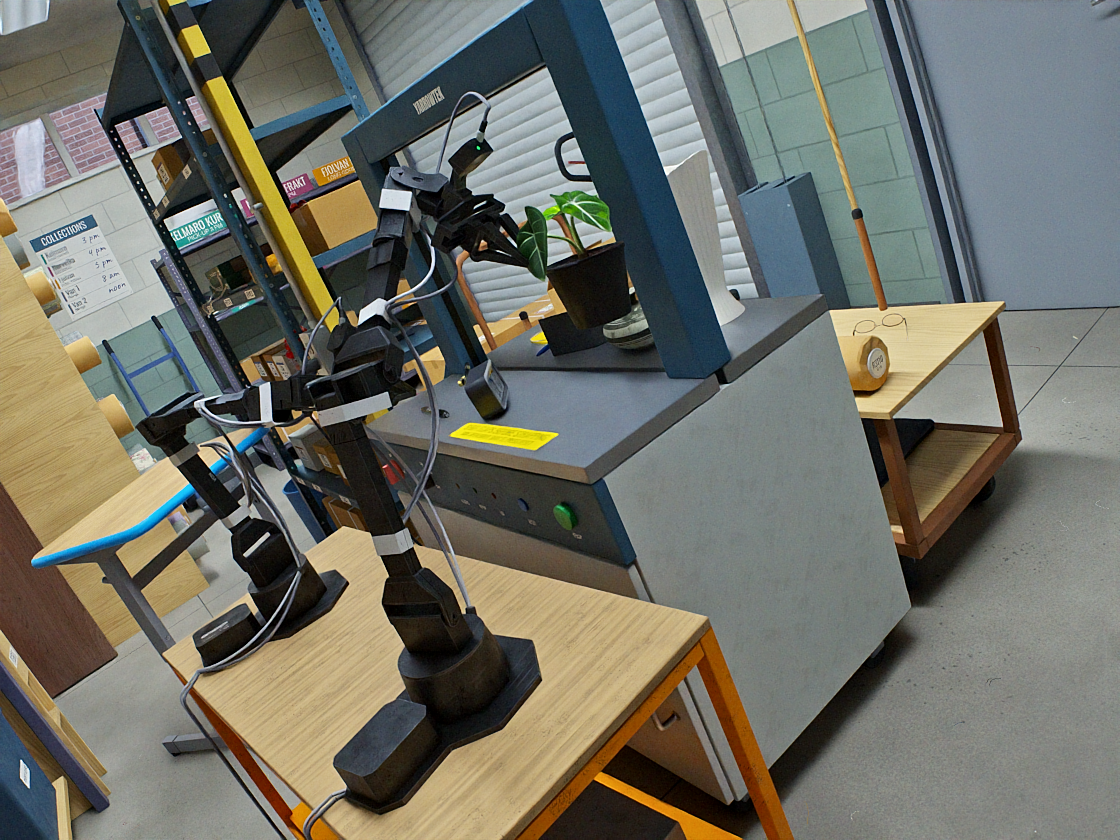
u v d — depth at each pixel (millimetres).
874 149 2873
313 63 5523
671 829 1158
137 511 2138
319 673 1233
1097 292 2580
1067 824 1137
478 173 4907
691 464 1200
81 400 3332
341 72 1947
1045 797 1195
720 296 1415
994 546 1787
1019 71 2410
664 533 1179
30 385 3215
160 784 2287
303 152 5540
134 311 5012
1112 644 1397
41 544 3155
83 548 2052
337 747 1034
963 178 2756
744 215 3312
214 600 3500
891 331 1815
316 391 933
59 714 2356
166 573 3576
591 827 1223
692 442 1198
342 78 1951
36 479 3251
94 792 2254
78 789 2289
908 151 2773
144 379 5077
